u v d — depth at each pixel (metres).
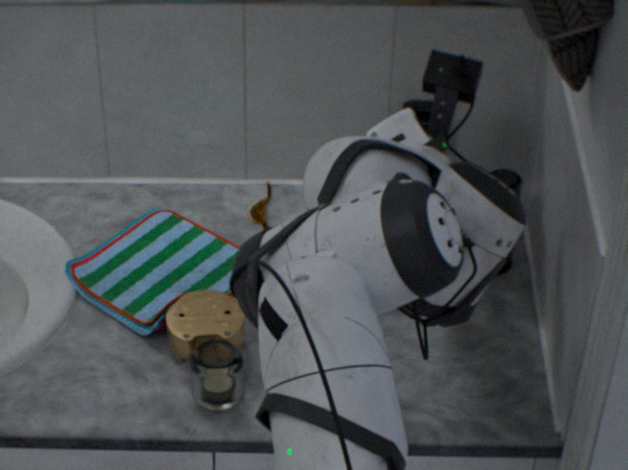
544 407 1.776
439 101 1.748
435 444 1.748
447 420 1.764
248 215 2.041
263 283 1.294
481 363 1.831
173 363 1.841
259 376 1.822
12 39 1.941
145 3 1.893
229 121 2.026
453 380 1.811
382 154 1.352
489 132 2.019
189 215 2.049
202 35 1.926
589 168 1.626
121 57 1.956
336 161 1.344
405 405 1.782
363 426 1.167
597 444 1.580
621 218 1.398
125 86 1.990
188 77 1.975
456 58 1.747
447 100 1.745
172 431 1.761
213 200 2.072
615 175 1.492
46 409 1.788
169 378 1.822
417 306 1.604
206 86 1.985
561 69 1.597
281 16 1.899
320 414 1.165
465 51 1.925
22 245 1.986
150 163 2.085
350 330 1.187
